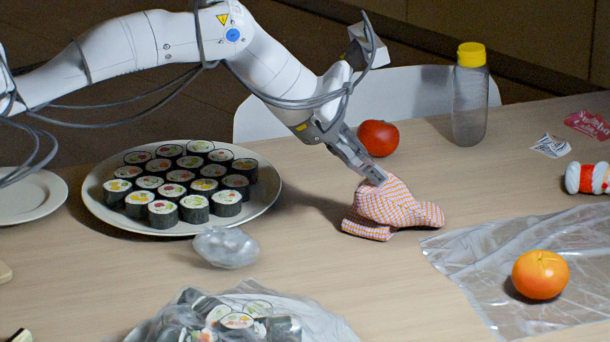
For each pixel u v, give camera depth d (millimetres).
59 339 1980
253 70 2014
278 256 2148
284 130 2517
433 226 2215
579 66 4165
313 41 4677
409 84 2557
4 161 4028
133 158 2334
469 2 4338
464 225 2216
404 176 2344
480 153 2406
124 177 2281
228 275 2106
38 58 4585
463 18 4372
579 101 2561
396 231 2199
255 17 4842
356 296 2058
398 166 2372
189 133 4157
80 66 1931
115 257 2150
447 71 2560
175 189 2247
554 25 4171
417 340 1969
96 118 4240
